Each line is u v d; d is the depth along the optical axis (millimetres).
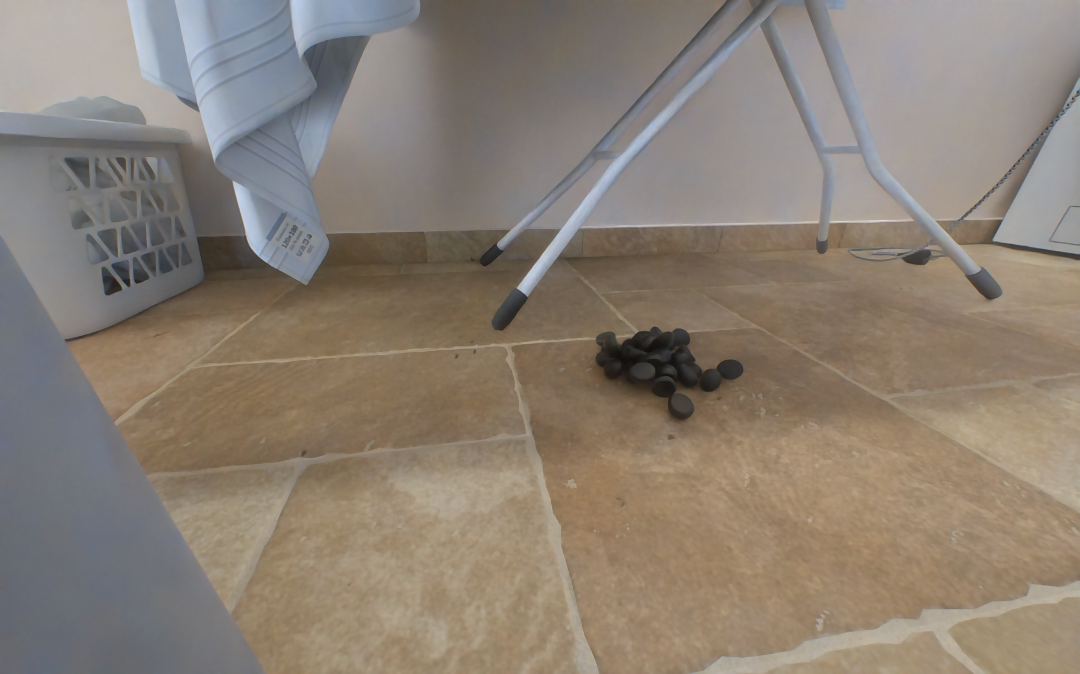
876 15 920
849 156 1065
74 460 82
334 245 923
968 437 377
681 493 311
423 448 358
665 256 1070
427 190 916
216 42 395
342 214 907
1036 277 904
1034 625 224
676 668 204
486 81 841
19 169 469
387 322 627
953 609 233
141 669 98
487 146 897
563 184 803
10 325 72
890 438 375
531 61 839
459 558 259
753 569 254
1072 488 319
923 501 306
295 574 248
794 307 706
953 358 528
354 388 448
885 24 932
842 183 1097
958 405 427
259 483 317
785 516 292
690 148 980
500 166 921
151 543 99
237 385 452
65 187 623
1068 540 275
